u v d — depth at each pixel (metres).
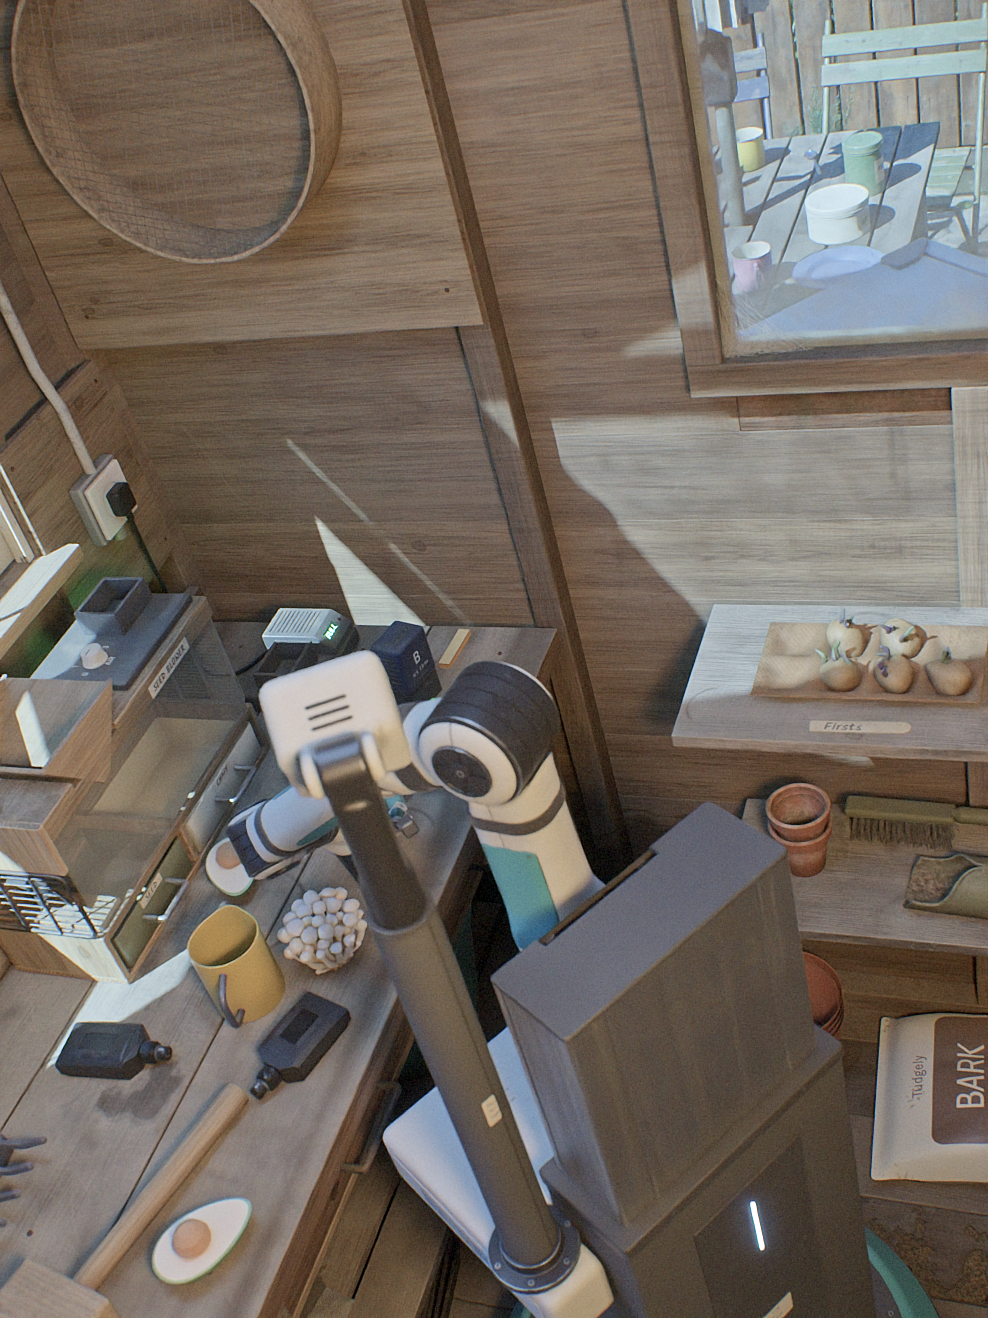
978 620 1.918
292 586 2.369
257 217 1.872
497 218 1.834
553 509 2.106
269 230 1.794
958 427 1.778
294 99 1.750
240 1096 1.609
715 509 2.020
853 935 2.055
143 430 2.248
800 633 1.955
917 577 1.992
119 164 1.799
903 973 2.529
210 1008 1.747
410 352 2.005
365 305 1.909
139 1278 1.492
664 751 2.355
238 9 1.698
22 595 1.973
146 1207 1.514
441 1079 1.212
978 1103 2.255
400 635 2.028
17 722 1.801
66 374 2.156
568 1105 1.260
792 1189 1.479
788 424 1.899
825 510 1.967
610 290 1.852
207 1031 1.721
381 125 1.738
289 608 2.242
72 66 1.812
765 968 1.320
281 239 1.883
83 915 1.724
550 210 1.806
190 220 1.906
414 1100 2.310
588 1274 1.387
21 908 1.816
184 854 1.906
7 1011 1.819
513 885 1.362
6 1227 1.575
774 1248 1.504
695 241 1.726
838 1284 1.645
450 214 1.786
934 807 2.118
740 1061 1.354
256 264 1.919
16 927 1.795
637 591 2.157
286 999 1.732
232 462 2.235
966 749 1.749
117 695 1.804
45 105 1.810
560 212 1.803
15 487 1.978
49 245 2.001
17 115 1.882
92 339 2.086
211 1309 1.448
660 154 1.670
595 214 1.791
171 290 1.988
